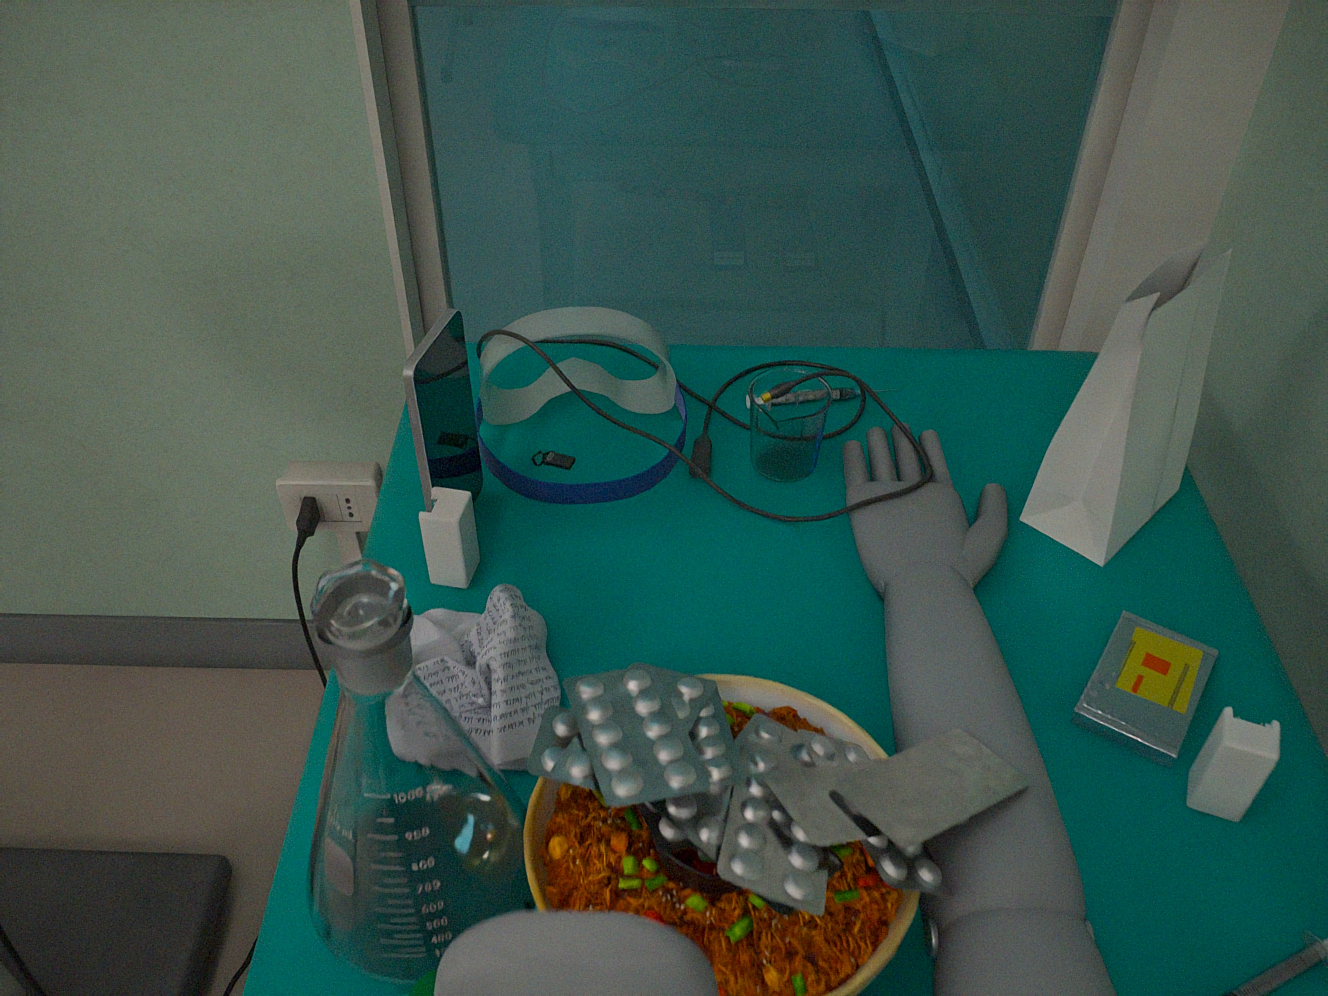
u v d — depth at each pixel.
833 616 0.794
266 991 0.605
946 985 0.547
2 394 1.328
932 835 0.560
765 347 1.039
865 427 0.947
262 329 1.263
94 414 1.346
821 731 0.668
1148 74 1.079
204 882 1.324
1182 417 0.826
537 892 0.579
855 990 0.545
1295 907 0.636
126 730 1.565
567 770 0.562
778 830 0.554
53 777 1.507
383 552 0.845
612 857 0.589
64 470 1.407
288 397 1.326
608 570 0.825
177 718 1.581
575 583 0.816
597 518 0.865
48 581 1.543
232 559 1.508
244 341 1.274
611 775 0.553
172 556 1.506
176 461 1.394
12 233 1.184
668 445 0.875
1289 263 1.012
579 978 0.355
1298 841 0.667
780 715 0.674
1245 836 0.669
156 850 1.431
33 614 1.585
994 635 0.782
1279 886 0.645
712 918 0.562
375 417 1.344
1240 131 1.091
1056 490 0.836
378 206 1.160
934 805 0.580
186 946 1.266
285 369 1.299
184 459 1.392
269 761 1.531
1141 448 0.788
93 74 1.069
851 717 0.732
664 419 0.953
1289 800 0.688
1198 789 0.669
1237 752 0.639
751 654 0.769
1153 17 1.067
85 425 1.358
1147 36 1.081
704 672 0.758
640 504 0.876
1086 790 0.692
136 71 1.067
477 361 1.012
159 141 1.114
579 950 0.358
